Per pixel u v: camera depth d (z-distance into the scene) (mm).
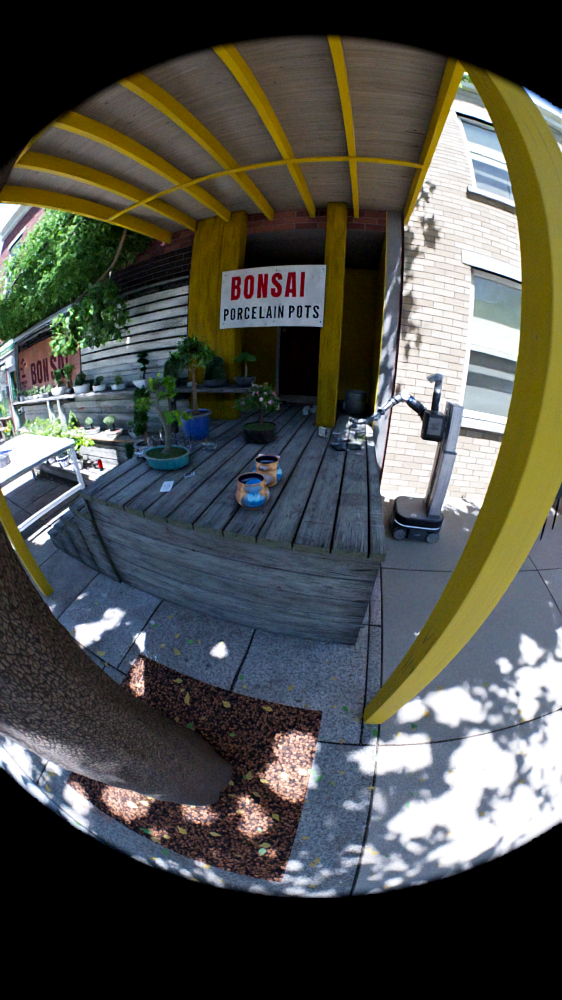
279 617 1271
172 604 1442
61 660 203
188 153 718
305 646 1293
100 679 296
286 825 332
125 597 1396
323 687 1057
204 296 2120
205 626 1341
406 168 943
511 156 129
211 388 2195
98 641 1027
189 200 1347
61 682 178
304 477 1523
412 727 804
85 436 2430
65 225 1274
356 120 533
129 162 590
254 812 383
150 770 243
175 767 319
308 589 1137
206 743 650
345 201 1560
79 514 1263
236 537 1047
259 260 2740
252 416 2729
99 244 1432
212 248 1900
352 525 1131
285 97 351
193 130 464
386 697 687
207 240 1863
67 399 2718
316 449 1934
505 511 344
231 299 2088
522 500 323
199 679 1014
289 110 462
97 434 2716
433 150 609
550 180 107
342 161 973
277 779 567
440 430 1879
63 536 1467
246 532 1048
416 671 554
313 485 1490
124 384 2441
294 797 482
